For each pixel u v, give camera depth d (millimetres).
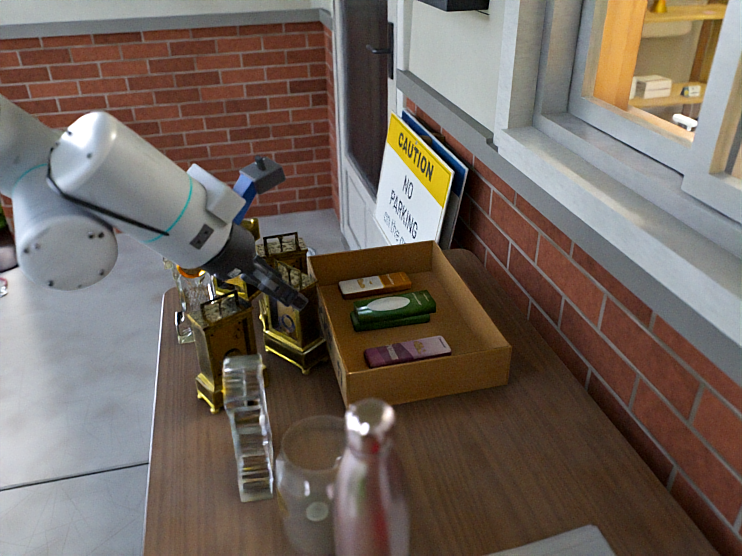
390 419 491
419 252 1161
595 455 789
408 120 1583
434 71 1470
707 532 737
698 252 698
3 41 2526
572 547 675
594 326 919
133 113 2778
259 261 832
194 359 976
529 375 926
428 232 1350
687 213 754
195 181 730
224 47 2730
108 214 654
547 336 1070
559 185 924
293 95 2902
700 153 737
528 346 987
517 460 785
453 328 1026
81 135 639
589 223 858
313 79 2887
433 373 864
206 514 724
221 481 766
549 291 1041
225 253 770
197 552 681
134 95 2742
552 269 1021
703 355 703
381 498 508
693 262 679
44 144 720
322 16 2667
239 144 2957
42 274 670
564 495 737
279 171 788
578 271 942
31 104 2665
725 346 641
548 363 949
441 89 1435
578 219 885
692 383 727
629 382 851
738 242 683
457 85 1340
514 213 1132
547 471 769
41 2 2499
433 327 1030
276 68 2825
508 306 1086
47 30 2526
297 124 2974
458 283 1048
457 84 1340
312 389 909
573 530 693
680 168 824
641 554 668
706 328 665
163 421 858
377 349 952
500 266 1226
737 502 682
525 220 1092
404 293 1055
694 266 671
